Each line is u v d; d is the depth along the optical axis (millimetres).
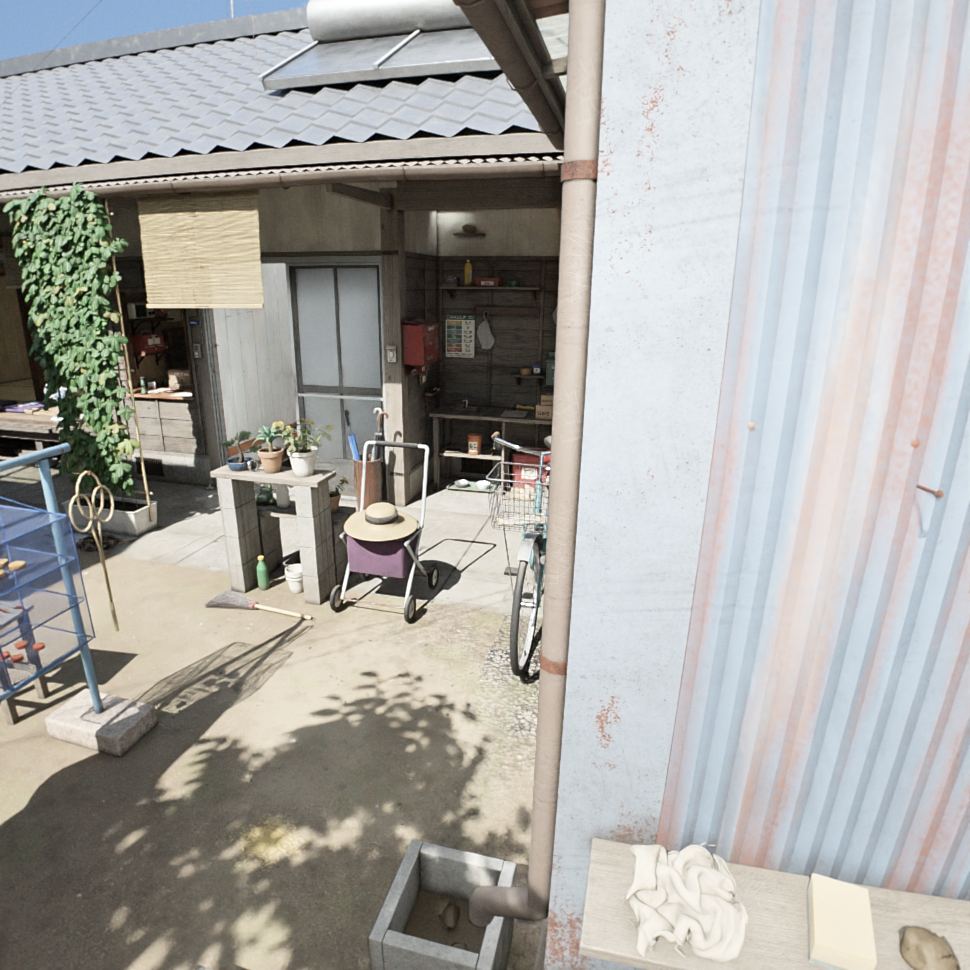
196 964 1583
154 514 4542
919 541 614
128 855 1903
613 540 693
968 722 654
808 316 584
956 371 562
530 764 2344
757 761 739
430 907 1627
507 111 3599
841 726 695
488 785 2240
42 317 4072
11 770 2222
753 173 559
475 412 5362
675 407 633
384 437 4982
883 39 503
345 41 5047
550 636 995
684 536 671
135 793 2152
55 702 2617
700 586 690
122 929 1664
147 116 4670
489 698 2729
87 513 4454
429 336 4791
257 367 5851
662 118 558
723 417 630
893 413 583
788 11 512
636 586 702
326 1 4885
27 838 1938
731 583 680
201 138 3935
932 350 560
